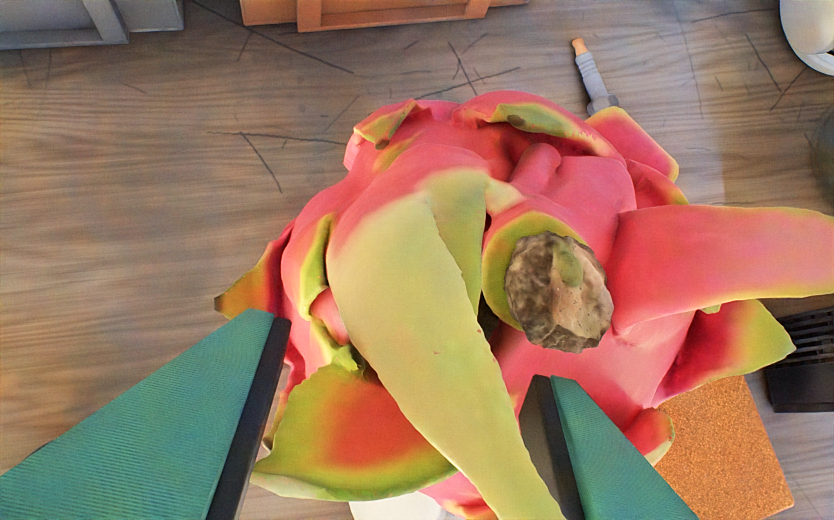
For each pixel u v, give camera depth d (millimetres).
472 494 146
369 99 420
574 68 437
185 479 60
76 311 383
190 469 61
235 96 411
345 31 425
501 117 134
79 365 378
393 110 141
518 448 65
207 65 413
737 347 149
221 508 62
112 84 405
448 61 429
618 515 69
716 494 367
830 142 447
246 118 410
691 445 370
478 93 428
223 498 63
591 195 113
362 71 422
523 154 127
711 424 373
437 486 147
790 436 413
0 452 367
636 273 111
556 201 110
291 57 419
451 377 68
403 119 138
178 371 74
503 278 100
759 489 370
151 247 392
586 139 138
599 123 178
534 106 132
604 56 440
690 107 441
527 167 117
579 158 127
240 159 406
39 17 386
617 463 77
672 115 439
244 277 147
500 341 106
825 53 447
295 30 422
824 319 360
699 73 445
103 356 380
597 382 127
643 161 176
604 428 83
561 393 88
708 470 369
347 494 72
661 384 158
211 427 67
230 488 64
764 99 447
